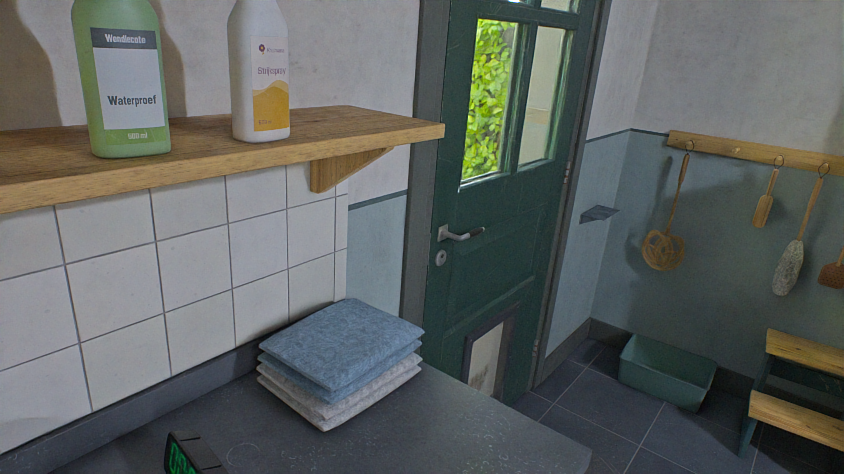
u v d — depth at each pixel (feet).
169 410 3.116
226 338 3.344
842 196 7.245
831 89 7.044
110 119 1.806
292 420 3.131
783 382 8.258
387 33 3.735
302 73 3.258
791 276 7.605
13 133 2.114
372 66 3.711
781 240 7.816
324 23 3.283
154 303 2.887
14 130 2.165
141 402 2.955
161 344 2.993
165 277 2.895
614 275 9.558
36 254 2.368
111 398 2.846
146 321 2.881
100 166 1.763
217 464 2.501
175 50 2.618
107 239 2.597
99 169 1.730
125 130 1.844
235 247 3.204
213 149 2.103
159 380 3.048
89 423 2.750
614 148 8.404
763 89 7.509
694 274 8.695
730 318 8.514
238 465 2.787
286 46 2.254
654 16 8.128
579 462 2.981
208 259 3.078
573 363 9.251
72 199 1.661
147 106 1.869
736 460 7.315
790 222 7.692
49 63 2.226
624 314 9.619
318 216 3.681
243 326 3.425
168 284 2.921
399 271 4.677
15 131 2.149
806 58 7.128
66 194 1.644
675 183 8.539
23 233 2.305
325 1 3.242
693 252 8.622
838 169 7.155
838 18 6.830
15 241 2.290
